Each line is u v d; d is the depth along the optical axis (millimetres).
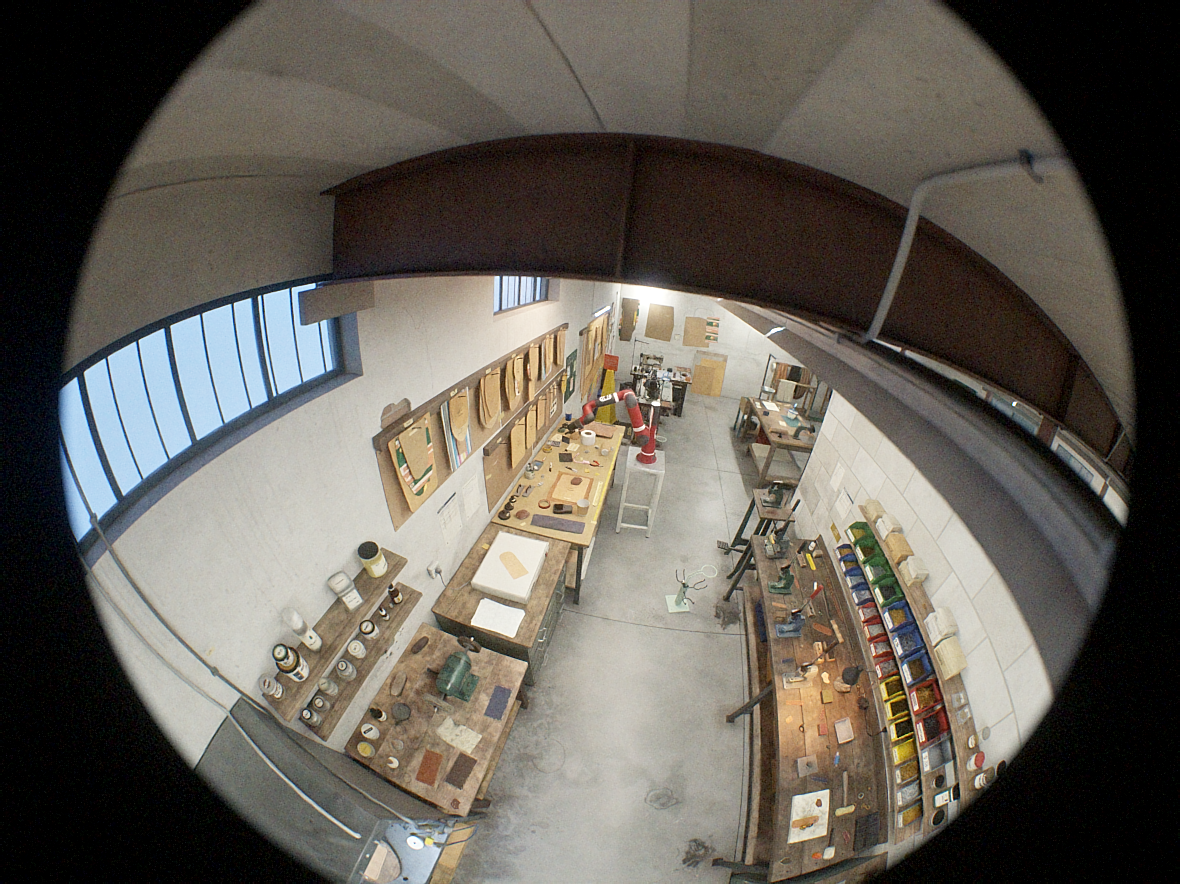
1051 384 383
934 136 152
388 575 1119
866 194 433
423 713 1047
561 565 2127
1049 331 333
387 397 1230
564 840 812
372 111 296
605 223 640
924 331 549
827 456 2590
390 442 1216
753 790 988
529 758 1395
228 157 192
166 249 202
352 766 555
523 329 2563
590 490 2893
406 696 1104
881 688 875
